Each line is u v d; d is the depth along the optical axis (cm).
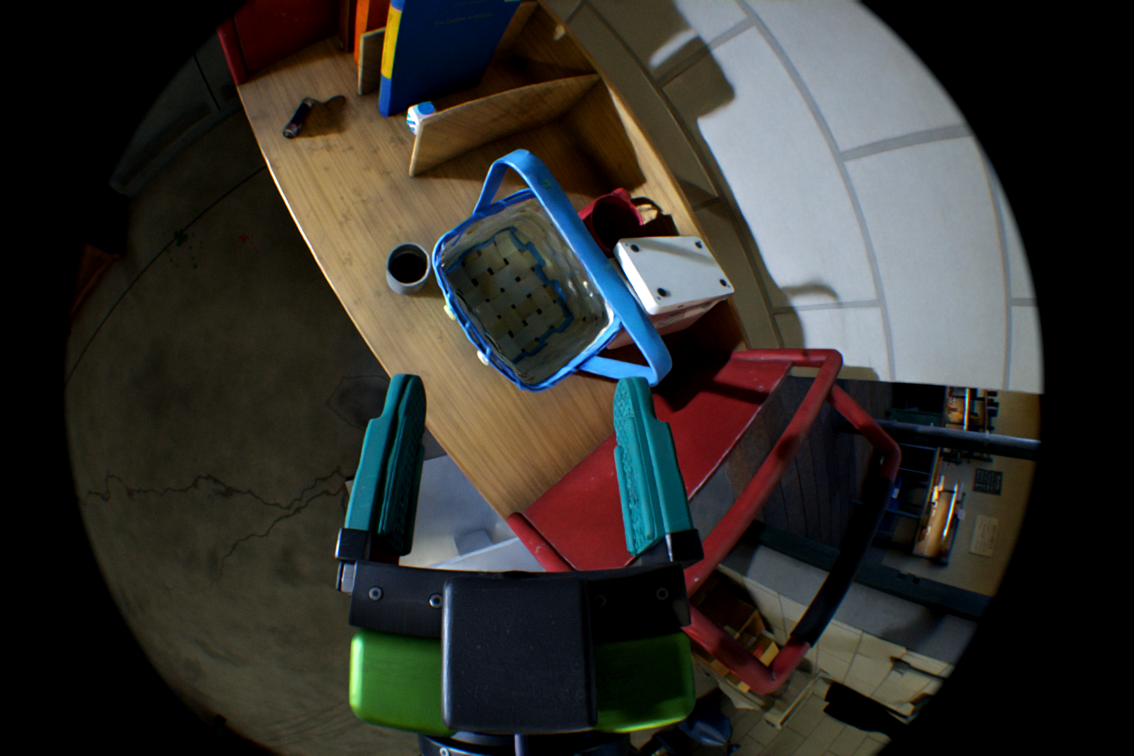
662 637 7.8
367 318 37.2
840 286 42.6
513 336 45.1
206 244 64.0
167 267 57.8
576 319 44.4
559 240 37.9
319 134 31.5
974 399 246.3
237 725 58.0
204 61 30.0
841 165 31.0
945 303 27.4
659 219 45.9
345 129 32.9
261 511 76.6
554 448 48.5
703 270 39.8
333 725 80.6
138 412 55.4
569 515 41.0
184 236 59.5
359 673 6.3
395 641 7.2
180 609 57.5
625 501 13.8
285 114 28.6
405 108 35.3
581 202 48.0
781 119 33.4
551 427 48.1
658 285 35.9
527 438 46.8
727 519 26.9
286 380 79.8
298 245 78.0
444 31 23.9
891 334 38.4
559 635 6.1
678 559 10.0
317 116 30.8
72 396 37.1
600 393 51.2
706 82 37.5
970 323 24.6
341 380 86.9
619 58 44.0
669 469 12.2
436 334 40.9
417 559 96.7
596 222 47.1
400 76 28.1
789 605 113.7
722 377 47.6
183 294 62.1
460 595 6.5
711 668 129.2
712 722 156.1
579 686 5.4
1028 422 145.9
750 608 128.7
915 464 257.6
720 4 25.3
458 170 40.1
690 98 41.6
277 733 67.4
